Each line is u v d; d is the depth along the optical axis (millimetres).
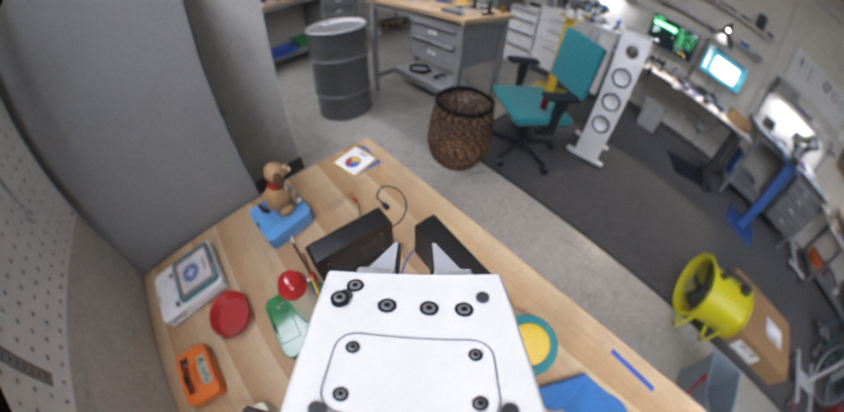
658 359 1005
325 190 651
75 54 150
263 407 306
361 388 76
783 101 1192
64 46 124
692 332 1074
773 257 1392
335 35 1624
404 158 1882
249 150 1385
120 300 298
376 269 149
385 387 78
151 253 439
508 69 3093
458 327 103
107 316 237
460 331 101
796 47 810
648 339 1087
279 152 1556
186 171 442
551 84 2674
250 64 1112
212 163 485
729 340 956
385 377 81
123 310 293
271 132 1436
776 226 1493
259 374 363
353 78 1928
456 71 1710
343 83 1913
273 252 527
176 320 375
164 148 379
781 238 1387
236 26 941
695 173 2100
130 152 320
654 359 1008
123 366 212
